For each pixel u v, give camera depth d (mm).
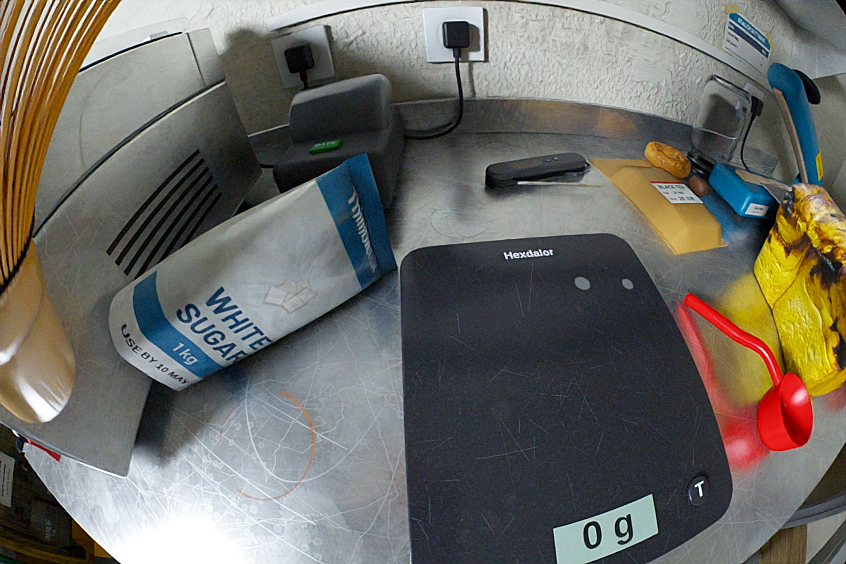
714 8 162
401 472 149
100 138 116
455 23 278
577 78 349
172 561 97
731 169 253
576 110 378
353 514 134
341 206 168
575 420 134
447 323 182
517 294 191
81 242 114
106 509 108
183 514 124
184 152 219
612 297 180
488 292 194
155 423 169
